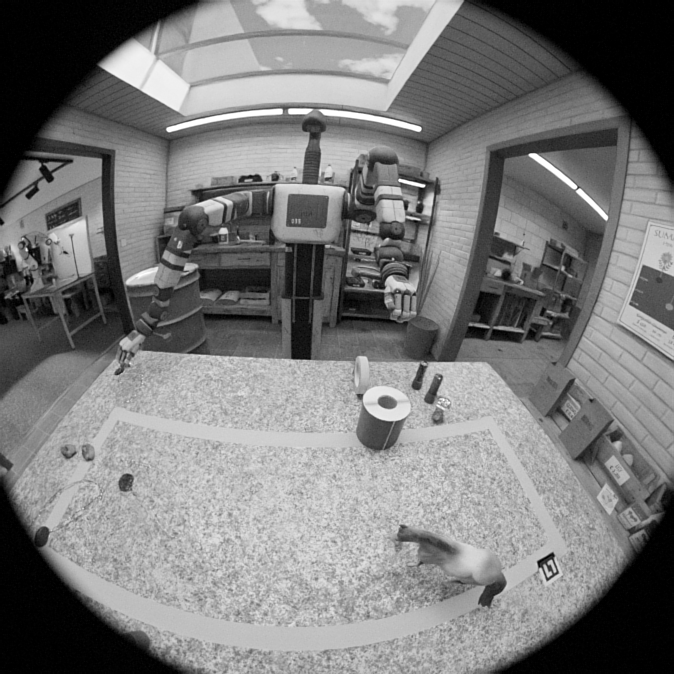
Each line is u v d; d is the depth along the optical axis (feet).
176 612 0.373
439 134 5.879
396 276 1.542
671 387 0.744
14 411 2.028
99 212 6.562
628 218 1.151
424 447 1.542
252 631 0.411
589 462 1.309
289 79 4.161
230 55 8.016
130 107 2.495
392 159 1.527
